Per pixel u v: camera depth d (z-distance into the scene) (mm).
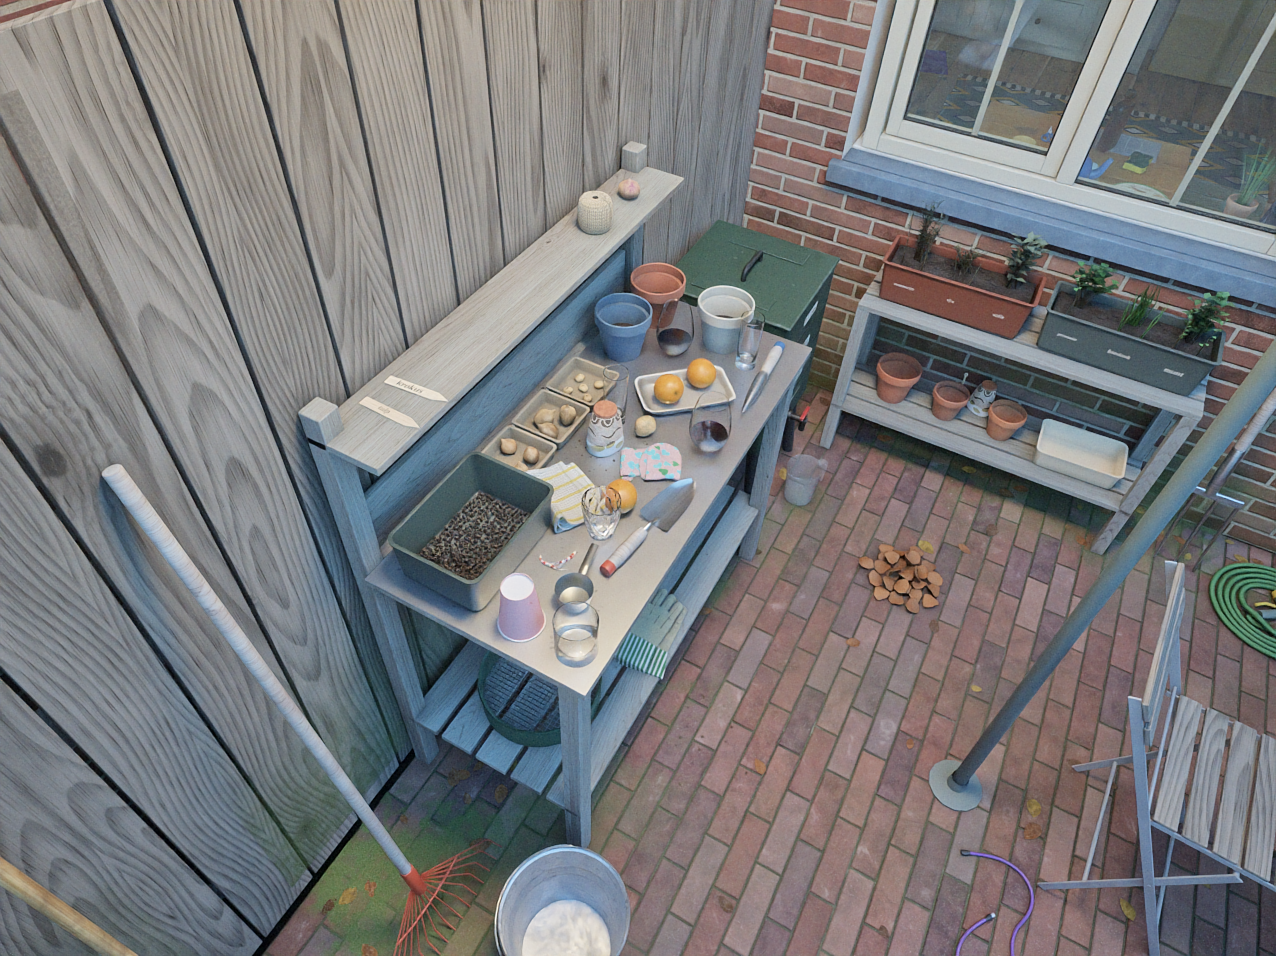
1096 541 2846
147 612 1265
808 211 2934
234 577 1430
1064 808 2284
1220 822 1781
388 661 1922
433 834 2169
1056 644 1775
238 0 1029
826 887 2123
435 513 1697
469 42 1417
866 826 2229
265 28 1072
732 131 2646
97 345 1033
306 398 1392
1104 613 2714
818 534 2883
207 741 1504
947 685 2517
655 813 2228
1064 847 2215
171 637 1329
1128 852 2215
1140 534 1507
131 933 1524
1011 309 2538
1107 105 2392
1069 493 2777
